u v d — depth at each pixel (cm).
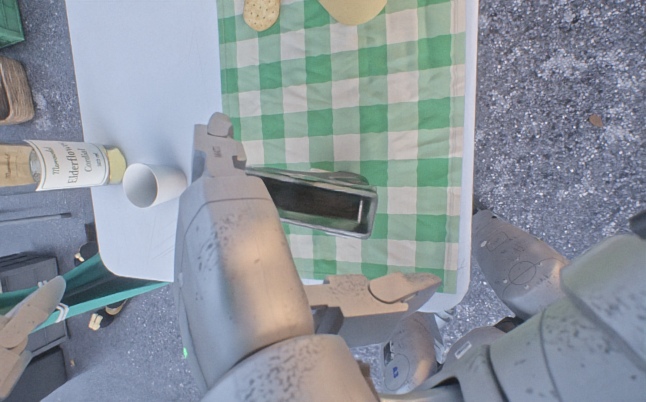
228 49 40.6
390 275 16.0
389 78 34.6
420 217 35.7
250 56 39.7
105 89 48.4
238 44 40.0
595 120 87.8
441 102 33.3
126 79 46.8
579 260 8.5
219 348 9.7
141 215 49.7
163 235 48.8
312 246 40.6
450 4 31.8
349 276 15.5
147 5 43.8
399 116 34.9
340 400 8.2
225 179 13.3
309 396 8.1
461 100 32.7
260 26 38.0
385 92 35.0
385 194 36.6
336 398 8.2
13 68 155.1
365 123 36.1
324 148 38.2
